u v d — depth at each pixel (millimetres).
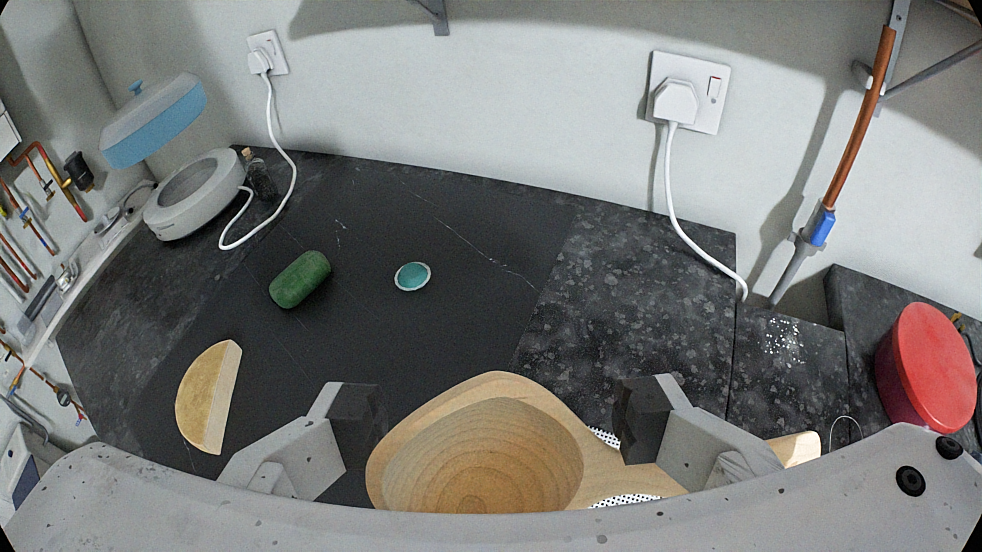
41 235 850
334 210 588
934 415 203
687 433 78
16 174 681
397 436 78
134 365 424
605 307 422
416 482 91
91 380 407
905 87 192
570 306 428
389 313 446
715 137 398
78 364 429
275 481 63
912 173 273
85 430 1091
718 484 63
